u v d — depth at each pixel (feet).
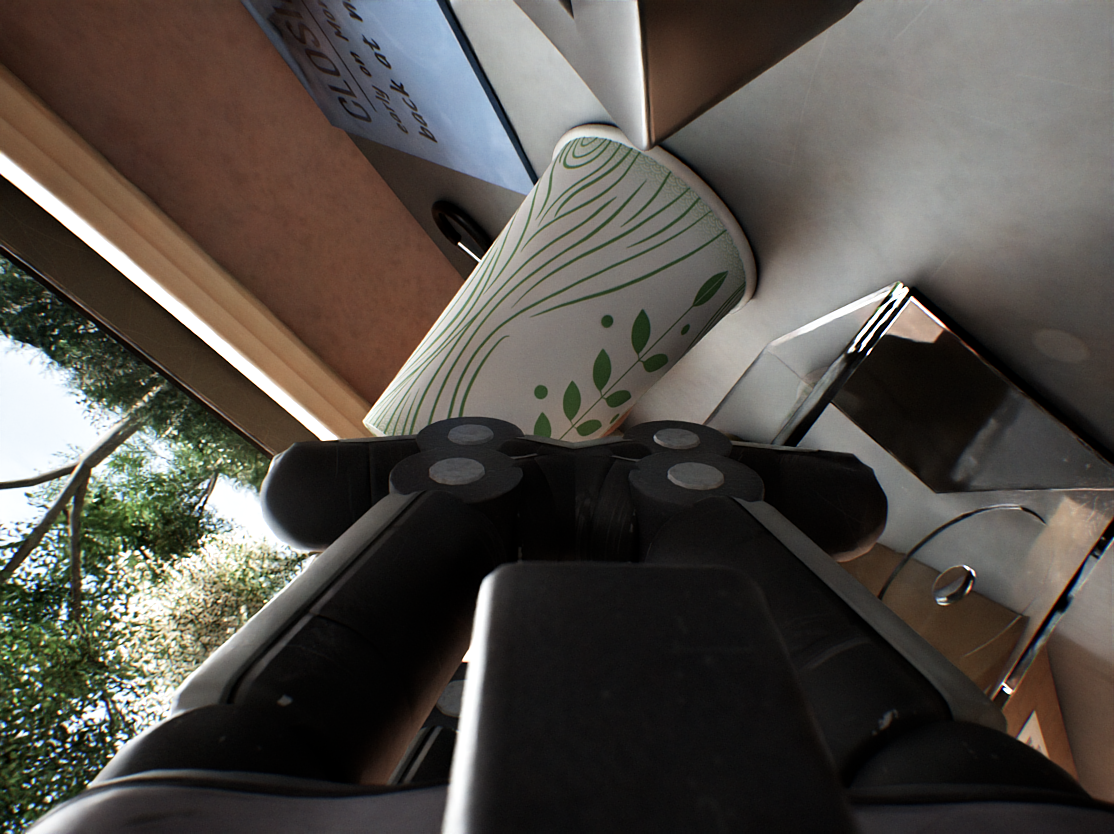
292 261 1.357
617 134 0.786
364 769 0.236
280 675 0.235
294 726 0.228
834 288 0.769
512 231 0.809
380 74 1.041
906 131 0.571
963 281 0.651
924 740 0.221
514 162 0.981
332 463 0.381
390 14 0.903
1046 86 0.486
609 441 0.399
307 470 0.377
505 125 0.933
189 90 1.204
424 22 0.867
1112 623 0.943
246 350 1.188
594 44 0.379
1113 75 0.461
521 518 0.352
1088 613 0.959
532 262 0.769
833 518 0.374
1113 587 0.878
